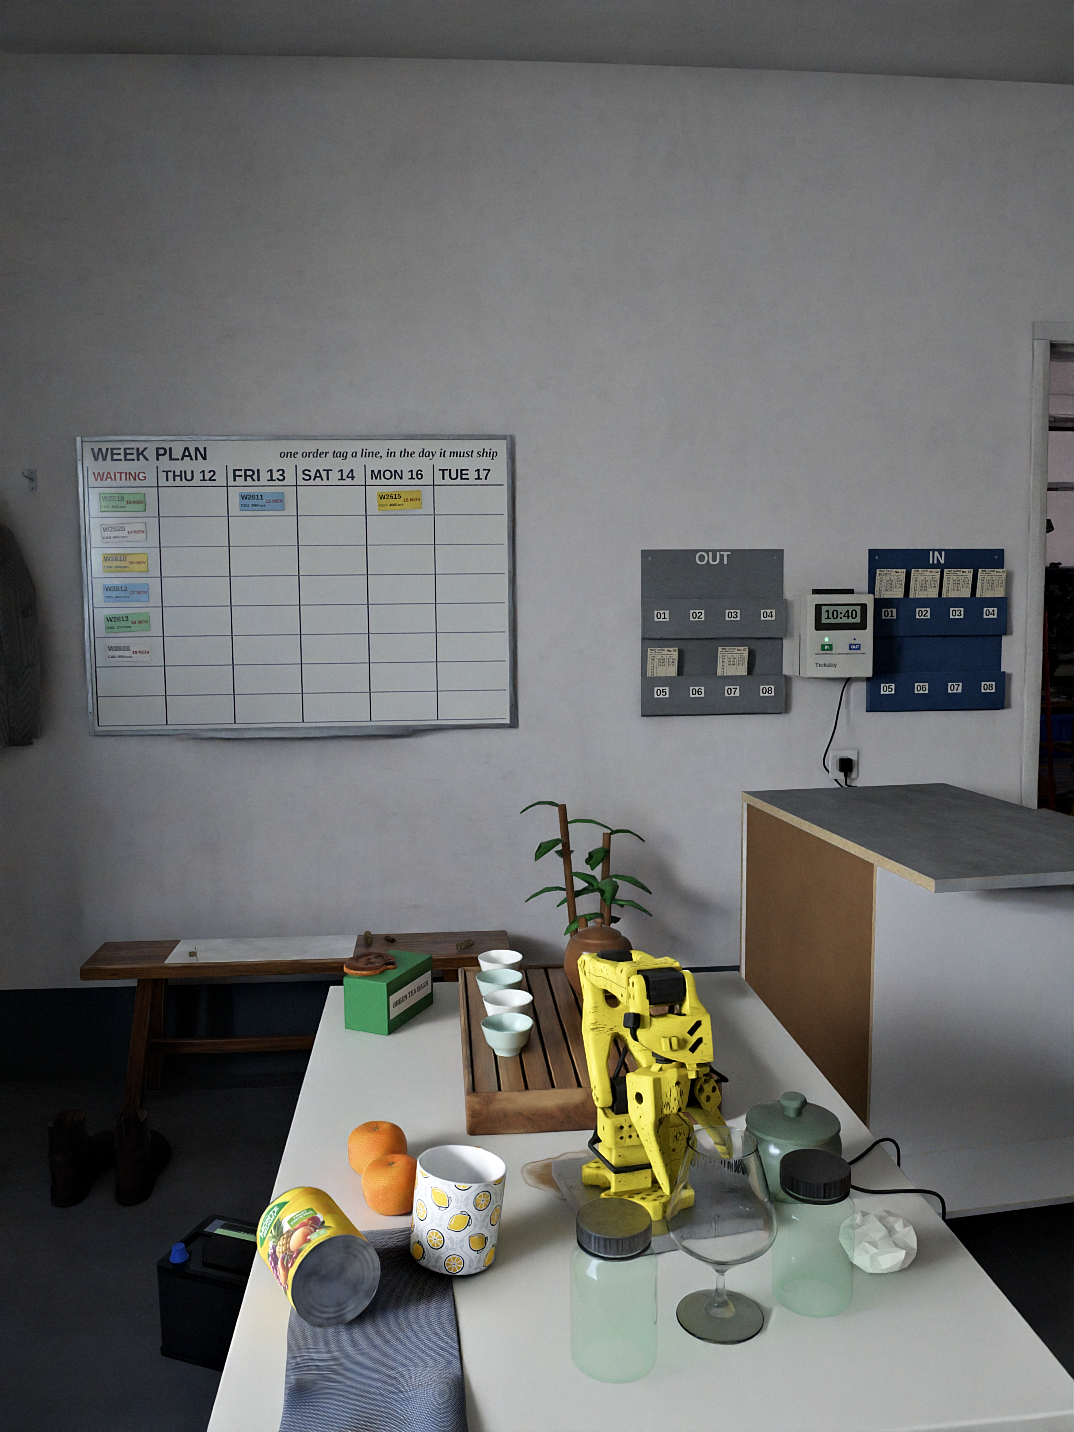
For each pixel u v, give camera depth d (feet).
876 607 10.311
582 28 9.121
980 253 10.168
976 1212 6.895
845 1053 7.947
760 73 9.851
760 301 10.048
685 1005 3.029
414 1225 3.192
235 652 9.929
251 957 9.334
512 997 4.780
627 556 10.172
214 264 9.633
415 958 5.308
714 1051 4.768
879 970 7.416
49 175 9.447
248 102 9.524
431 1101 4.313
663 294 9.972
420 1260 3.157
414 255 9.764
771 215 9.981
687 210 9.917
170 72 9.446
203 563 9.832
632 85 9.772
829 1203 2.925
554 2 8.710
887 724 10.526
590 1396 2.665
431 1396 2.619
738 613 10.209
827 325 10.118
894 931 7.407
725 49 9.486
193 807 10.070
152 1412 5.899
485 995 4.723
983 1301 3.003
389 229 9.725
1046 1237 7.463
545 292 9.886
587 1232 2.709
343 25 9.020
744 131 9.890
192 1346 6.303
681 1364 2.777
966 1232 7.555
